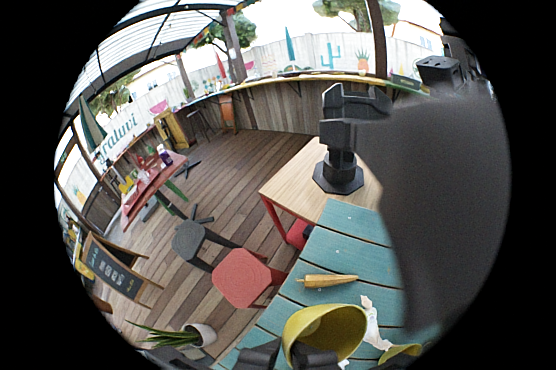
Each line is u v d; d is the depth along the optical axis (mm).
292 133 2247
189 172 2028
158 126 1602
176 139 1712
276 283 526
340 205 372
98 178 1094
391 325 108
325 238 315
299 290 236
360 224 318
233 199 1445
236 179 1668
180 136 1642
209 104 2719
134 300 374
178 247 631
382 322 125
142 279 567
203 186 1695
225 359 91
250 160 1899
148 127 2029
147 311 441
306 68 4984
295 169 599
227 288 464
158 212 1486
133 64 1018
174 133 1632
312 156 642
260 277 496
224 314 628
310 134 2099
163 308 552
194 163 2122
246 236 1117
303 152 676
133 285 458
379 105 133
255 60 6074
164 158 710
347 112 150
